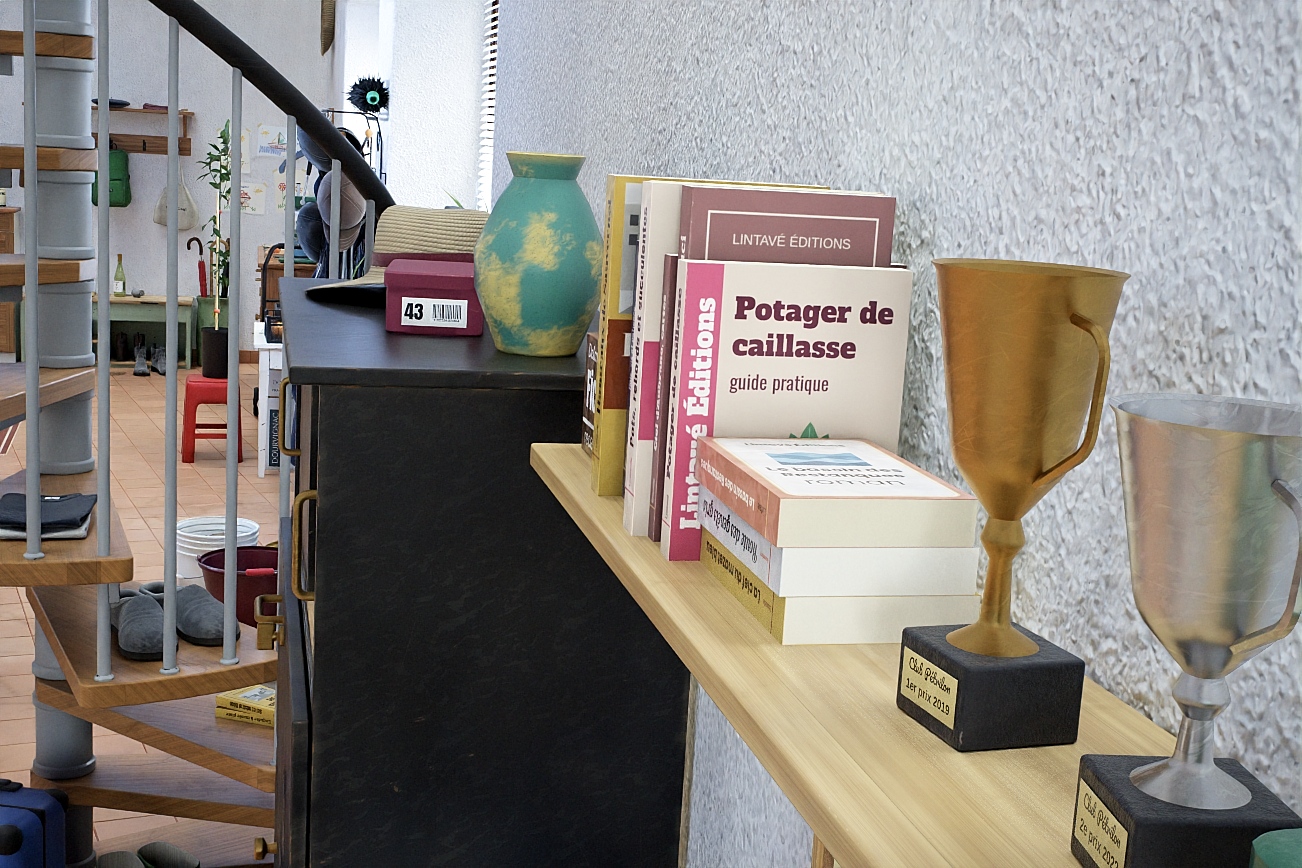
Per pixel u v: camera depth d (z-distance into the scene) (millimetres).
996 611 846
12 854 2895
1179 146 878
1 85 11136
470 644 1717
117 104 11046
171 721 3149
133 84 11326
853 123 1358
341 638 1684
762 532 994
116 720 3179
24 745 4638
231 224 2718
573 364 1741
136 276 11569
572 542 1721
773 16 1573
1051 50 1021
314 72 11583
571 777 1771
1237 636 634
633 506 1220
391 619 1692
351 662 1691
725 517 1087
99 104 2566
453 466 1677
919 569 992
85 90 3162
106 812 4234
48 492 3109
